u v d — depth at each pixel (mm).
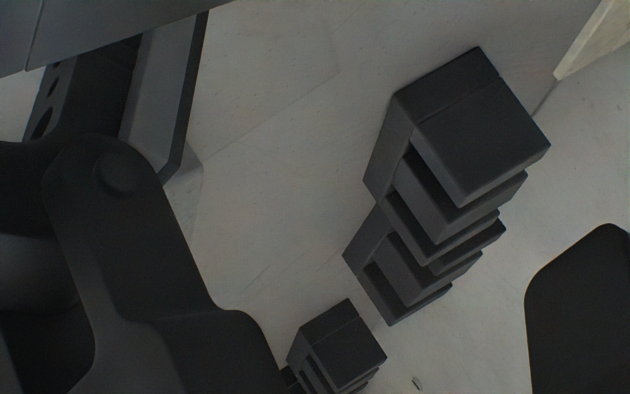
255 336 120
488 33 310
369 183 362
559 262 198
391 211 357
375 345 541
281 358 592
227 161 277
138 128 137
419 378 679
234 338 119
